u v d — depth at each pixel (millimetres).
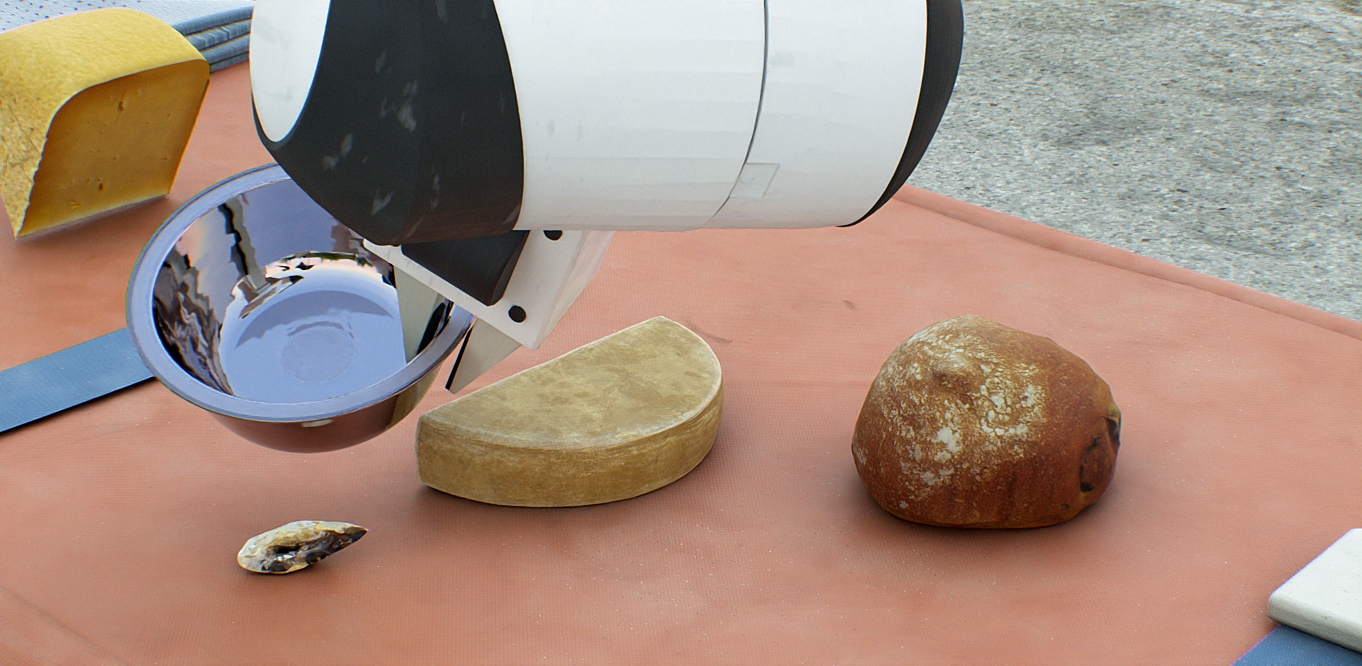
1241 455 971
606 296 1111
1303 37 3306
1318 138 2925
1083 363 934
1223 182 2777
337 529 879
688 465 952
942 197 1209
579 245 785
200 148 1283
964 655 836
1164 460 967
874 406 923
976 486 902
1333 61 3210
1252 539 910
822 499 941
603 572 883
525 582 874
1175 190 2750
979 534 915
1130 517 926
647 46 594
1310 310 1087
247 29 1424
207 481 939
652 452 930
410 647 828
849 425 998
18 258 1144
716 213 635
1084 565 893
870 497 943
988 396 905
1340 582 856
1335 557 872
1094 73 3134
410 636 835
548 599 863
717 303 1103
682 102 601
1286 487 947
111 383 1012
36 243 1162
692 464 954
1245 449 975
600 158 601
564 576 879
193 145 1287
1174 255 2573
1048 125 2944
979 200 2710
